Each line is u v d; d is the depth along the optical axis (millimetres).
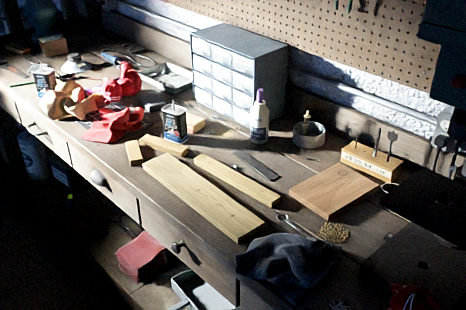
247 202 1315
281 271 1101
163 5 2085
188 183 1358
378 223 1240
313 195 1306
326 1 1425
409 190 1015
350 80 1508
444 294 1020
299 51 1616
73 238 2255
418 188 1020
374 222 1243
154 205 1329
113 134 1604
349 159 1442
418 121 1390
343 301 1039
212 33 1674
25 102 1821
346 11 1388
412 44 1279
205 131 1627
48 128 1832
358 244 1179
